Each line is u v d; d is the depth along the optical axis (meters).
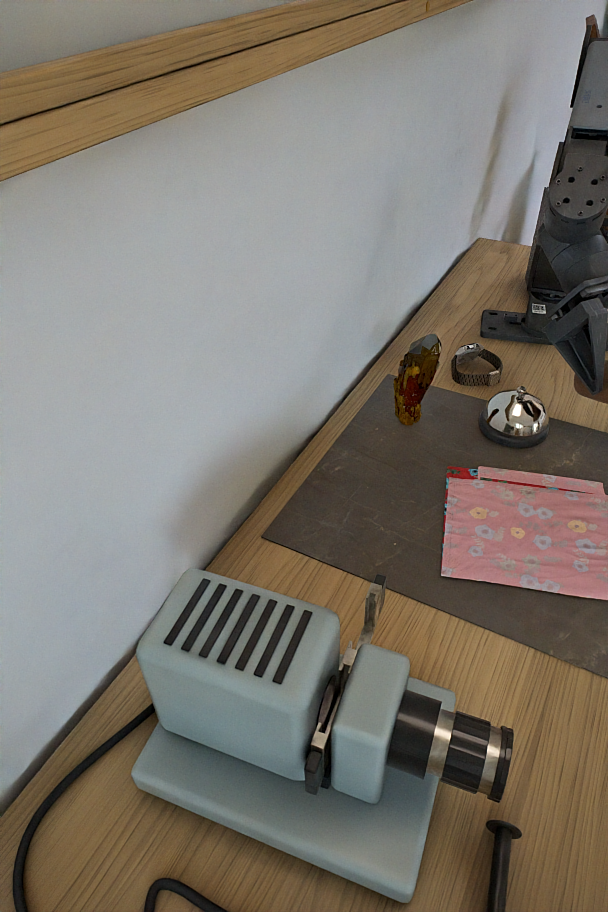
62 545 0.478
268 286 0.634
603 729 0.520
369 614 0.523
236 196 0.542
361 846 0.428
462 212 1.180
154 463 0.552
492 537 0.671
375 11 0.454
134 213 0.443
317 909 0.432
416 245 1.002
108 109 0.272
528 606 0.610
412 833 0.433
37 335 0.400
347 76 0.650
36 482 0.436
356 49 0.650
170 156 0.458
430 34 0.805
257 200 0.572
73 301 0.418
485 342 0.977
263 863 0.454
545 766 0.499
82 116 0.262
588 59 0.814
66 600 0.502
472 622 0.598
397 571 0.646
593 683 0.550
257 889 0.442
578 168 0.656
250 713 0.410
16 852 0.463
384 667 0.425
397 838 0.431
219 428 0.632
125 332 0.470
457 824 0.470
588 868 0.446
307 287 0.711
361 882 0.426
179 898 0.439
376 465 0.768
